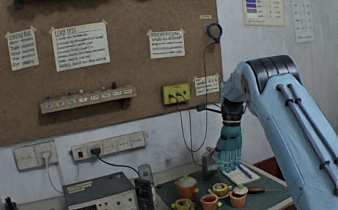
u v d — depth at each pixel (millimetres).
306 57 1485
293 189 319
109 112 1052
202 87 1199
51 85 943
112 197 826
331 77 1631
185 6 1100
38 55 903
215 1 1153
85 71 986
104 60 1007
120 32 1013
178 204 858
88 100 938
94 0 948
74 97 919
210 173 1082
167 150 1205
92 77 1001
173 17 1088
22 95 903
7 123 893
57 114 970
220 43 1200
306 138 322
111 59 1019
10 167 936
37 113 937
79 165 1055
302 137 328
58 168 1013
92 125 1033
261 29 1306
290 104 363
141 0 1021
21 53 874
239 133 857
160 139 1181
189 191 908
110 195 821
